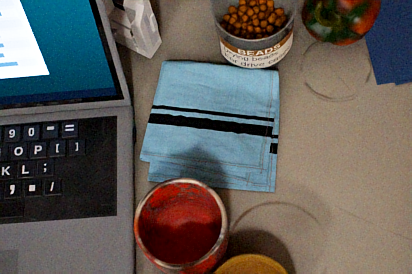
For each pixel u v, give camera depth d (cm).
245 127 68.5
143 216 58.0
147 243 59.4
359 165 66.4
